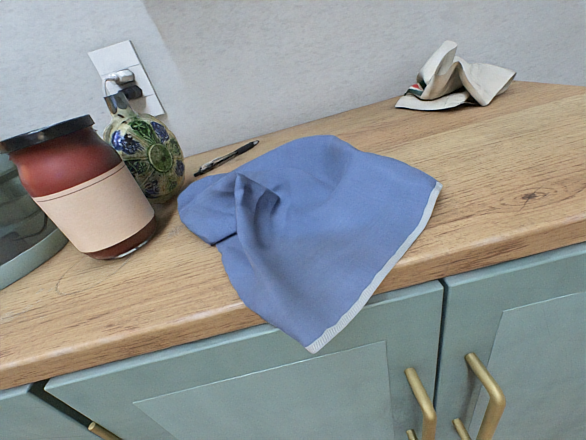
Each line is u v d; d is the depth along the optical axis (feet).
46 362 0.611
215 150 1.766
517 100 1.168
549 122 0.925
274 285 0.519
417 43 1.622
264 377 0.713
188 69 1.569
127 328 0.607
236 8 1.445
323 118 1.757
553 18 1.629
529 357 0.810
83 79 1.541
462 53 1.677
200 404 0.752
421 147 1.014
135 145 1.017
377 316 0.629
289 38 1.541
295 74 1.641
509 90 1.303
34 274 0.940
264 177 0.935
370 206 0.729
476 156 0.856
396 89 1.748
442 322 0.689
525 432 1.163
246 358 0.662
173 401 0.728
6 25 1.384
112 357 0.626
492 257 0.583
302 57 1.598
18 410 0.682
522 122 0.977
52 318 0.706
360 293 0.541
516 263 0.605
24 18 1.377
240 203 0.671
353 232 0.682
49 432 0.755
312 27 1.525
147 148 1.055
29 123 1.629
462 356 0.768
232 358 0.656
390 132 1.231
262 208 0.788
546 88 1.201
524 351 0.787
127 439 0.818
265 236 0.708
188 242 0.859
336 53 1.605
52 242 1.028
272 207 0.852
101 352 0.613
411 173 0.709
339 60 1.626
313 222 0.751
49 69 1.500
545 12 1.607
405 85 1.741
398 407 0.901
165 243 0.891
